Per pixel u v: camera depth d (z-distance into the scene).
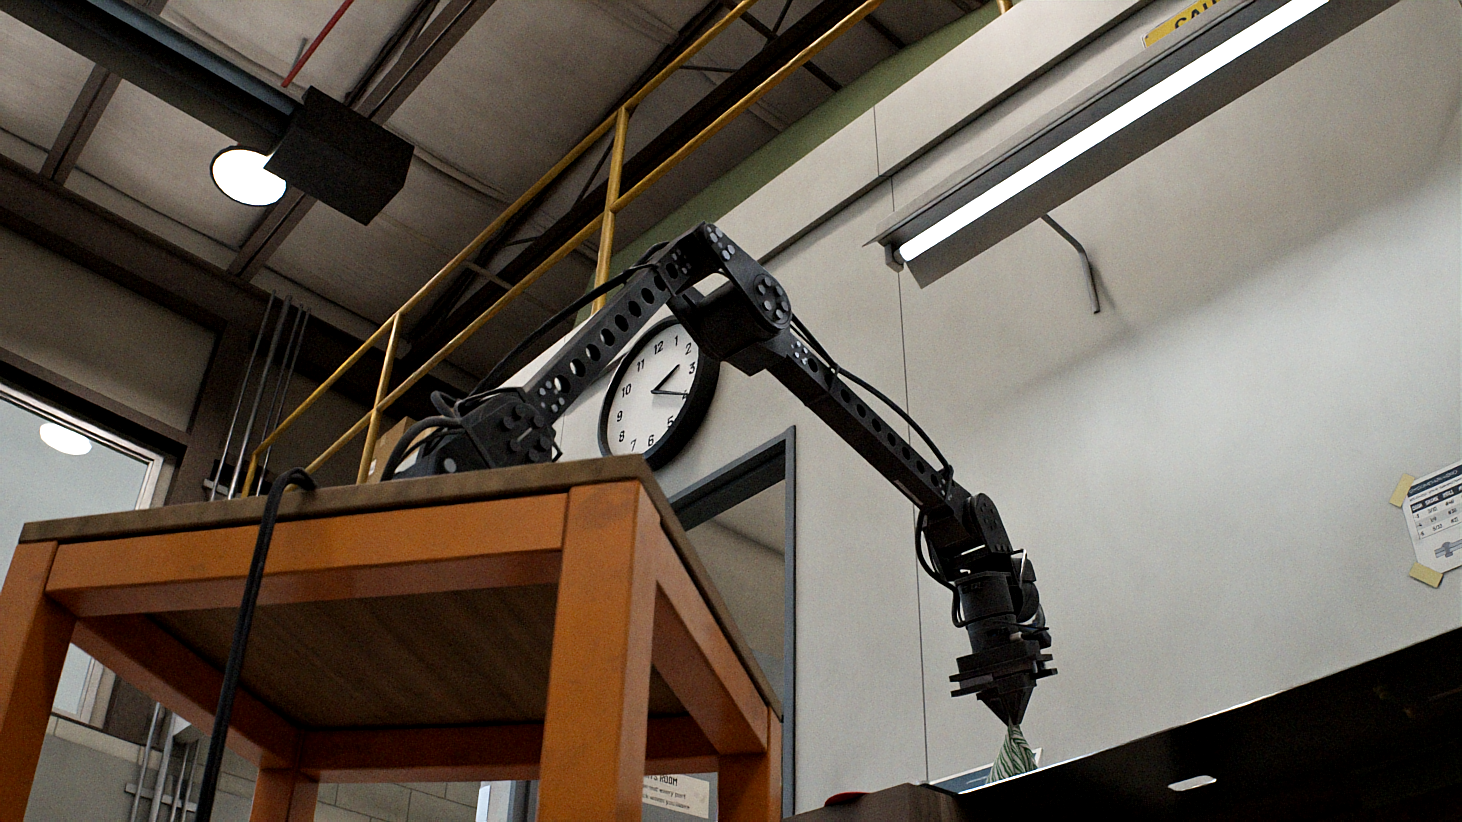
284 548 0.630
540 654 0.780
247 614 0.561
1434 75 1.726
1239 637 1.632
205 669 0.805
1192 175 2.040
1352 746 0.950
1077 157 1.889
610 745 0.525
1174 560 1.767
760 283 1.190
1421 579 1.457
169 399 6.048
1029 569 1.444
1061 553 1.934
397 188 5.144
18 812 0.606
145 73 4.743
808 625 2.314
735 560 3.828
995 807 1.059
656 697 0.836
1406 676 0.827
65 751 4.804
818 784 2.120
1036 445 2.070
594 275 5.311
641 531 0.595
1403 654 0.794
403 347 7.342
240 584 0.633
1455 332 1.551
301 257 6.723
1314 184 1.833
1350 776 1.017
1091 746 1.741
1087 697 1.783
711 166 6.704
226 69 4.844
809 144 4.346
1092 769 0.976
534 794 2.844
